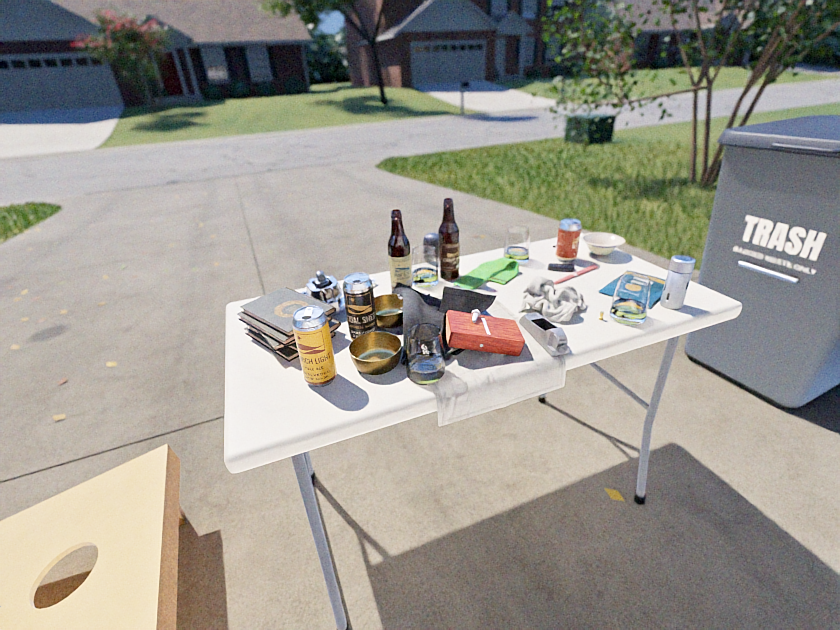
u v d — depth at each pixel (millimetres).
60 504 1225
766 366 1735
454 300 1046
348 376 875
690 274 998
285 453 739
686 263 983
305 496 897
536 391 897
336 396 823
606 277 1216
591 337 957
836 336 1514
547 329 976
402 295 1042
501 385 855
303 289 1242
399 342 911
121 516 1144
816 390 1708
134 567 1012
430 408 819
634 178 5603
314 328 777
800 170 1438
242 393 844
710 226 1776
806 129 1526
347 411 785
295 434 742
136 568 1009
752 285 1687
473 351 930
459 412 841
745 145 1538
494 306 1099
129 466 1292
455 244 1194
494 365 881
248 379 883
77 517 1173
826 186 1389
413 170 8401
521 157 8968
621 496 1433
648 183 5334
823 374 1641
